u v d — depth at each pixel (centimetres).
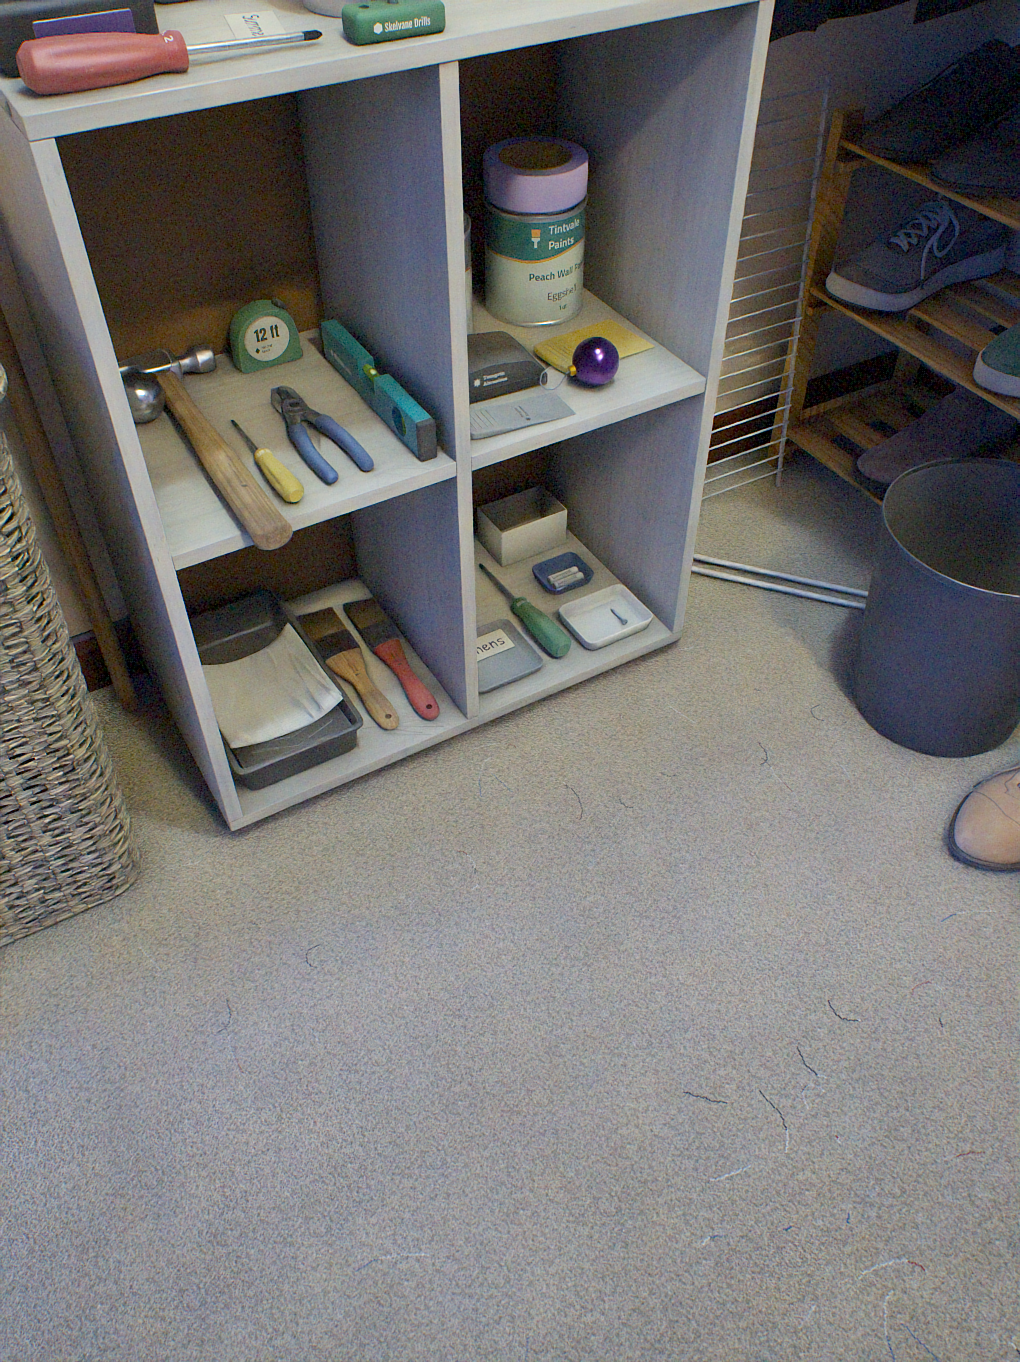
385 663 137.7
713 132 102.6
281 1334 90.6
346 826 125.7
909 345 141.6
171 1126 102.3
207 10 85.7
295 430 107.7
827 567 156.7
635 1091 104.4
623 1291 92.7
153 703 139.0
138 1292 92.8
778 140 143.1
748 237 141.1
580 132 120.4
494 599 146.8
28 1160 100.3
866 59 142.3
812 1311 91.7
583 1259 94.4
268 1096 104.2
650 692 140.0
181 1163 100.0
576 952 114.6
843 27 137.5
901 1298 92.3
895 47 143.5
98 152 102.4
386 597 142.4
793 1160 100.0
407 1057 106.8
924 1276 93.5
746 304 158.2
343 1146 101.0
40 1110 103.4
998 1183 98.7
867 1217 96.7
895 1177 99.0
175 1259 94.5
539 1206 97.3
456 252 92.5
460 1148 100.8
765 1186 98.5
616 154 116.3
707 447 123.3
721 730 135.6
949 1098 103.9
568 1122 102.4
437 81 83.3
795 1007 110.3
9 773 100.8
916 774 130.7
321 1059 106.7
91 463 109.6
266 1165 99.8
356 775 127.6
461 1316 91.4
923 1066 106.1
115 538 116.0
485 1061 106.5
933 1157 100.2
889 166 134.0
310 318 123.3
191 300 115.3
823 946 115.0
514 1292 92.7
